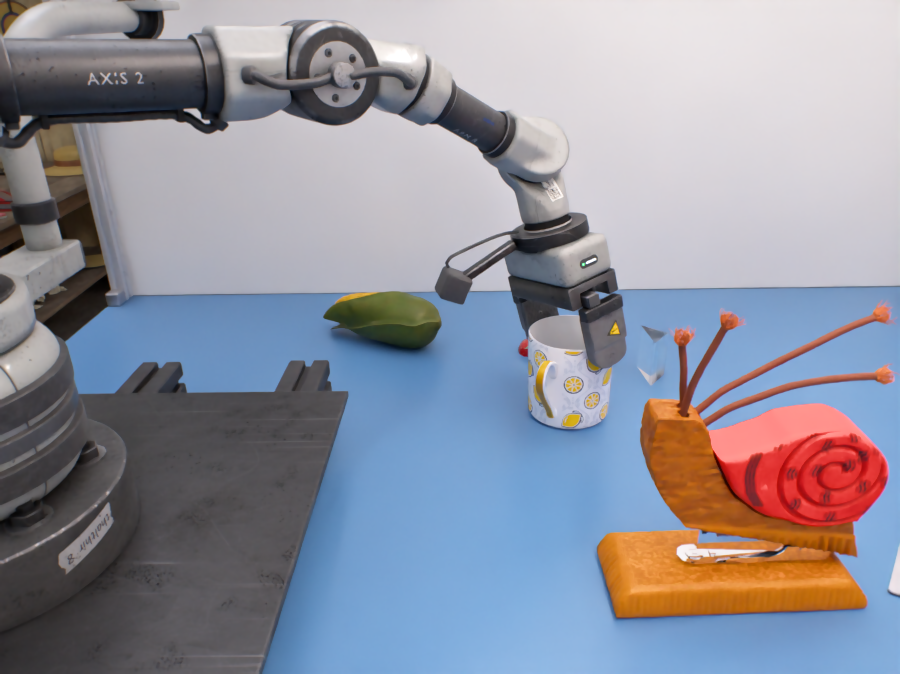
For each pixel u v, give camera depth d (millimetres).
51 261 552
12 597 397
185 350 839
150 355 828
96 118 421
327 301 973
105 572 442
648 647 442
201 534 473
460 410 705
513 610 471
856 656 434
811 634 449
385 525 550
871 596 477
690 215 953
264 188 939
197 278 993
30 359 407
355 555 520
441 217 955
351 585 493
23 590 400
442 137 911
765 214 952
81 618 409
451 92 526
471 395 732
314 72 450
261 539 467
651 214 952
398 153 920
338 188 939
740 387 739
